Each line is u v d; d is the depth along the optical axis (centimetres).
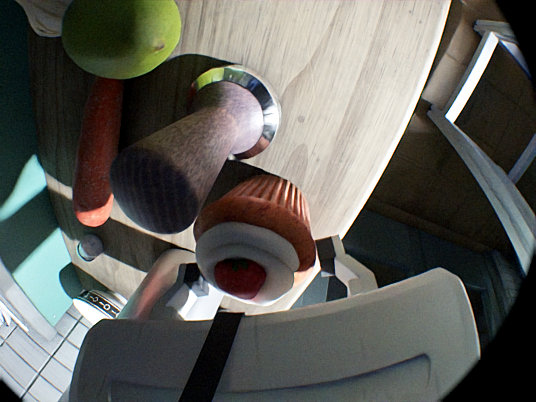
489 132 65.2
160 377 9.5
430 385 5.5
